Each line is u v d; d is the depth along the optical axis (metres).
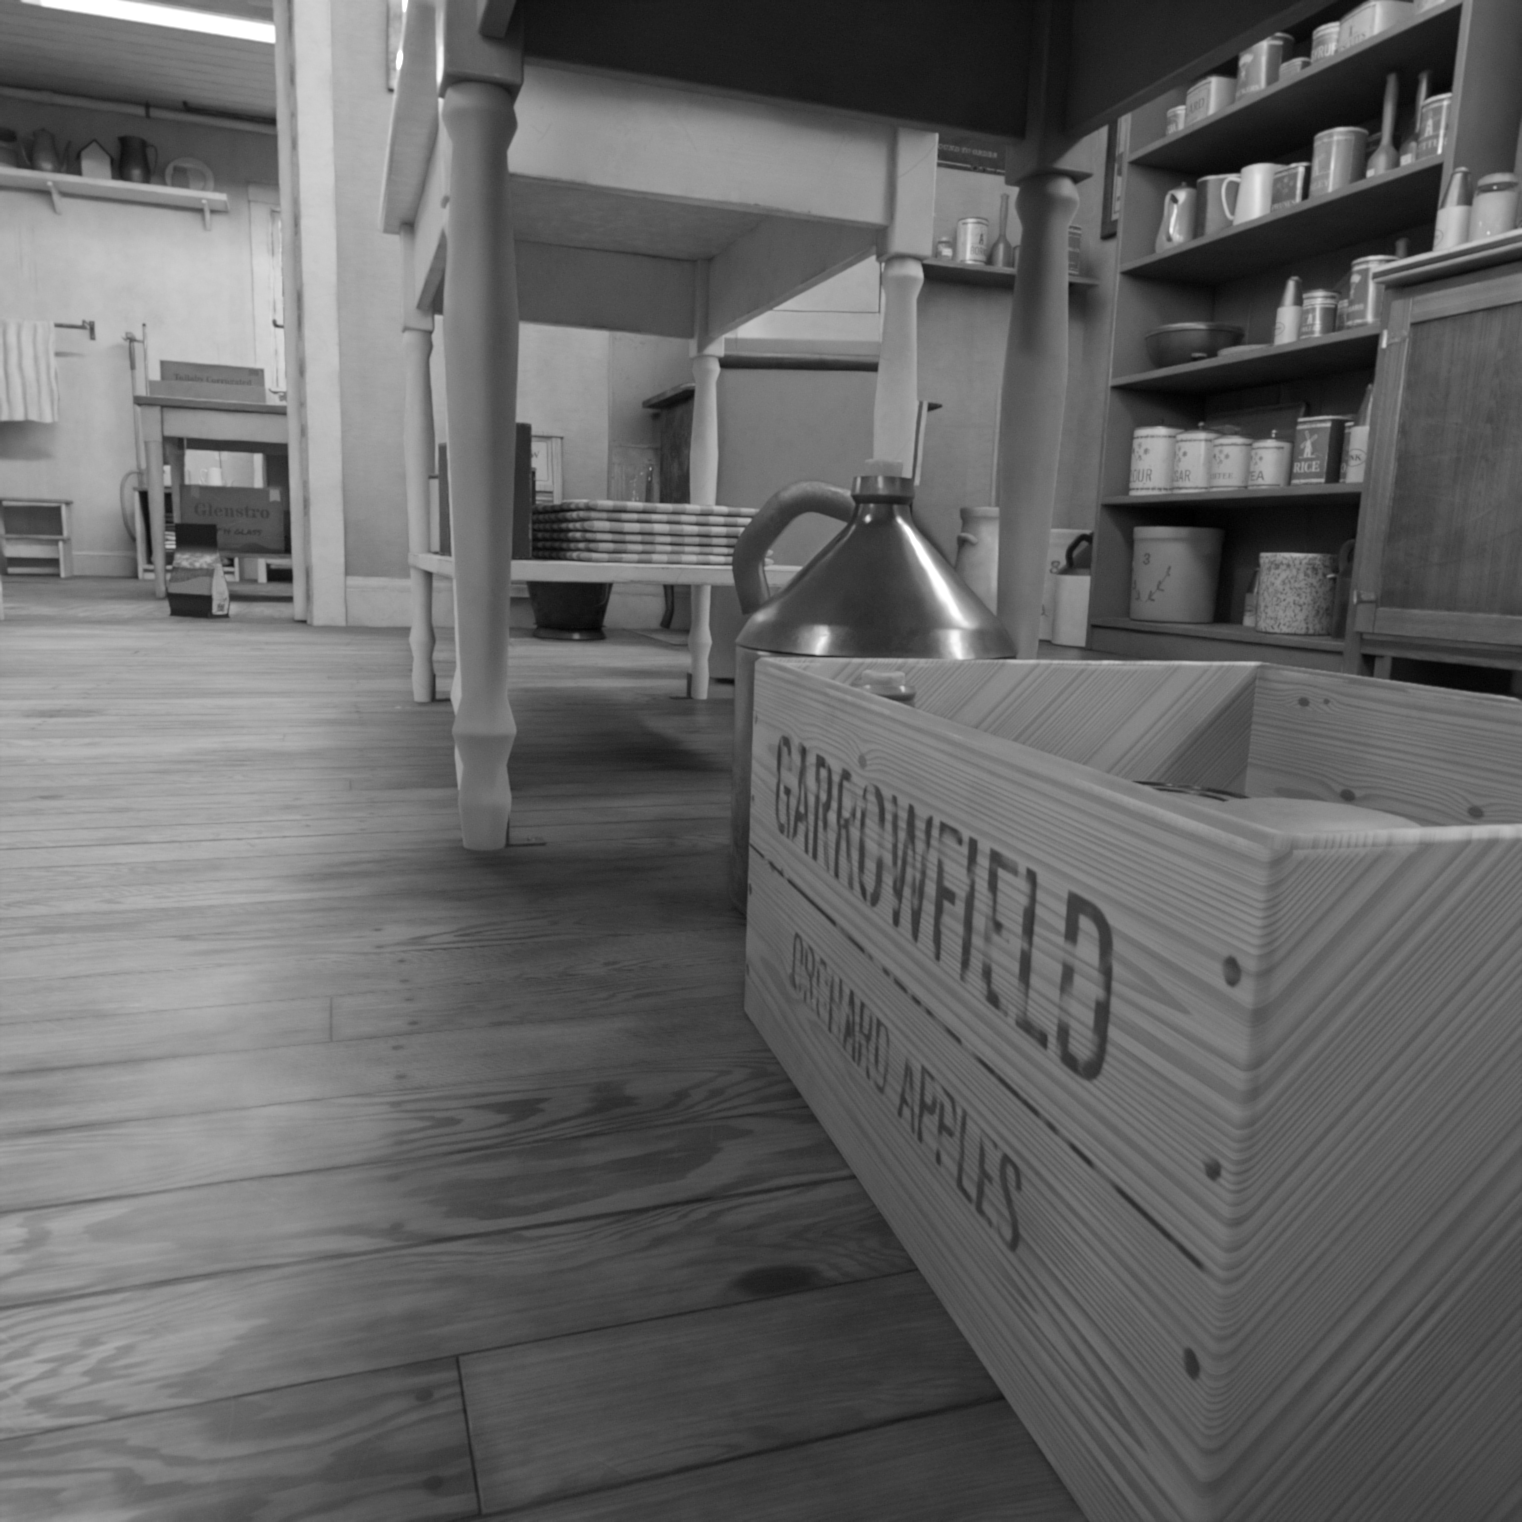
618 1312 0.406
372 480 3.607
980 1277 0.384
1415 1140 0.270
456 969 0.728
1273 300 3.390
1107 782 0.310
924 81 1.039
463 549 0.969
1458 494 2.168
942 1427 0.357
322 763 1.387
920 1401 0.368
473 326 0.931
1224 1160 0.264
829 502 0.843
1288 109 3.005
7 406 6.723
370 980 0.705
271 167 7.205
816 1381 0.375
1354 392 3.130
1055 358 1.101
